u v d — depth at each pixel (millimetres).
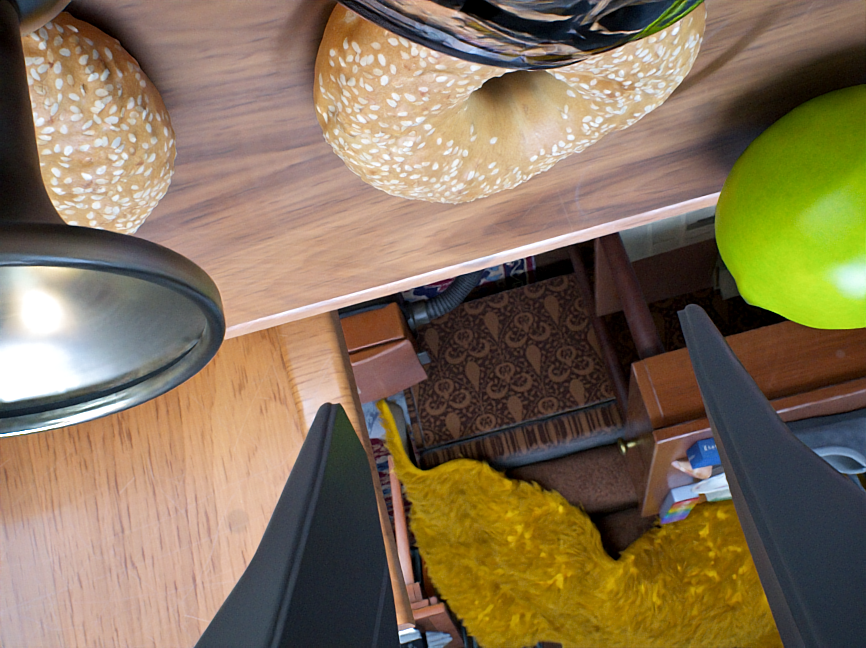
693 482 1802
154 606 489
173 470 493
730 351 129
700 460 1514
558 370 2198
